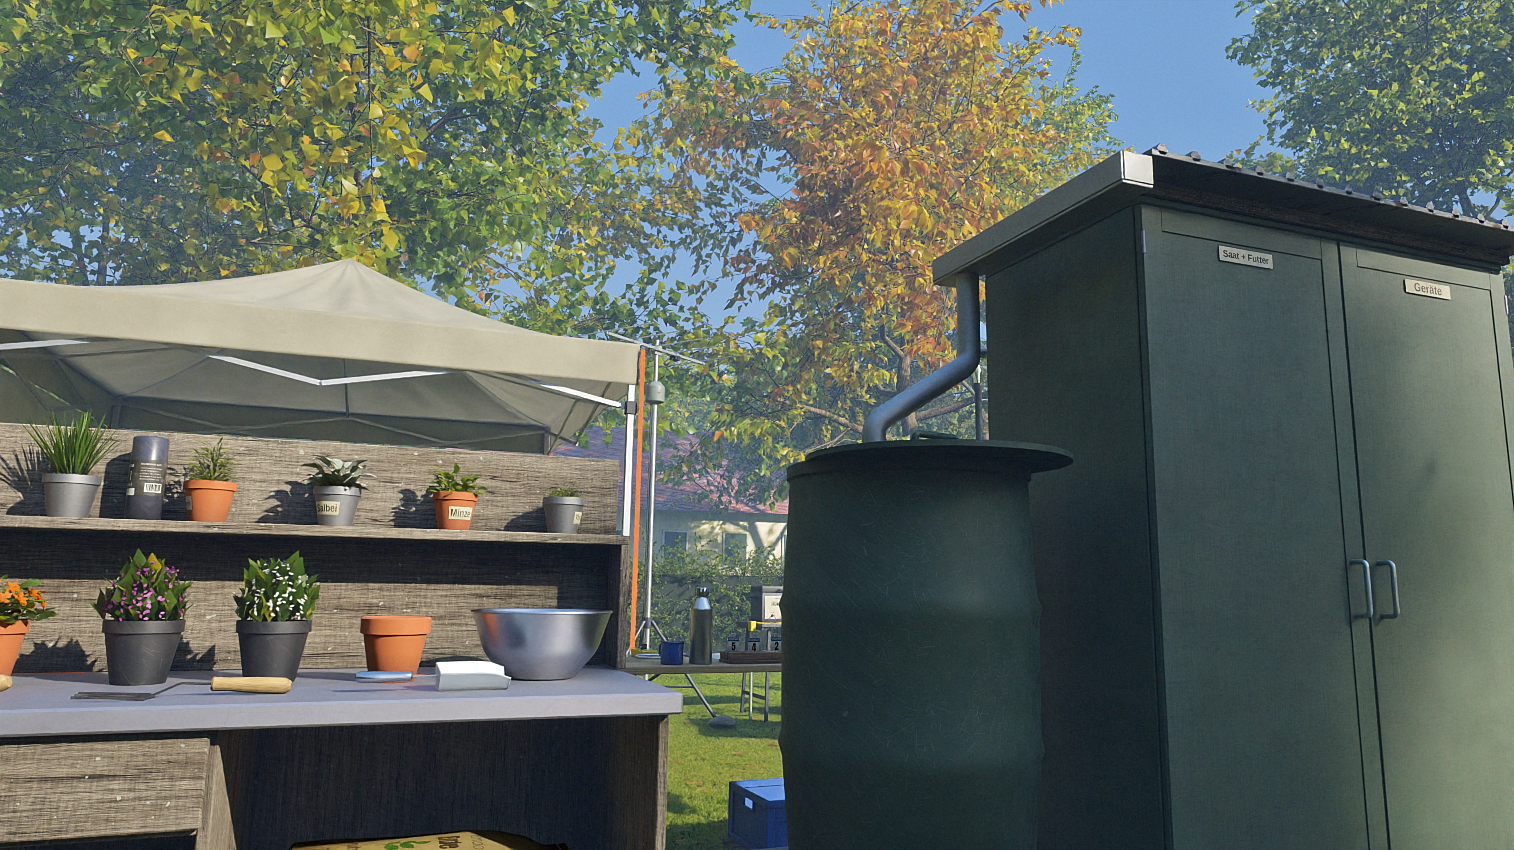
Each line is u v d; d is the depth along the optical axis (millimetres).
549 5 14422
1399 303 2420
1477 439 2450
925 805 1848
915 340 17903
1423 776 2214
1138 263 2147
